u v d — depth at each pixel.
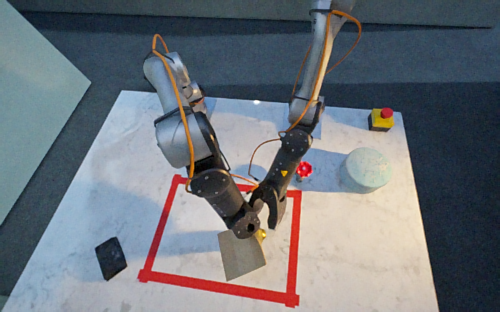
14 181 1.617
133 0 2.497
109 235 0.667
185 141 0.260
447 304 1.233
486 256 1.329
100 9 2.659
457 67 2.026
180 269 0.614
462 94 1.884
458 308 1.222
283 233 0.643
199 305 0.574
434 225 1.423
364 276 0.584
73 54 2.398
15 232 1.543
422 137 1.717
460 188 1.522
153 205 0.702
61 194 1.656
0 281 1.405
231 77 2.118
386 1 2.149
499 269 1.295
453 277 1.289
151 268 0.619
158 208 0.697
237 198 0.392
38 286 0.613
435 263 1.326
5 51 1.488
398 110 1.844
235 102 0.877
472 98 1.860
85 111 2.018
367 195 0.681
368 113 0.820
